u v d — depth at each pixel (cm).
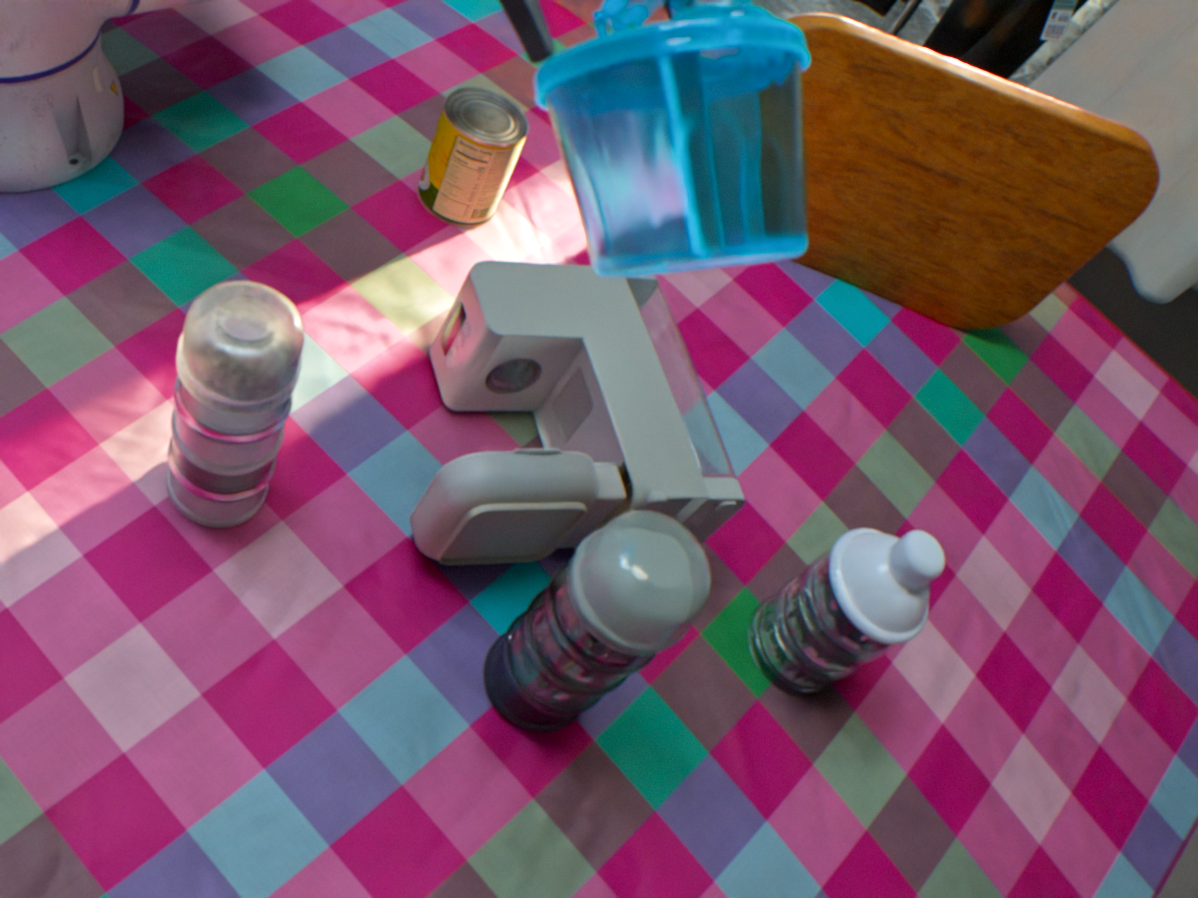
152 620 72.7
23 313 82.6
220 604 73.1
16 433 78.4
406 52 95.8
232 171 88.7
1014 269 75.3
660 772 68.4
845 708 69.9
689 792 67.8
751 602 73.1
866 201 76.8
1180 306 128.1
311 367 80.6
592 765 68.6
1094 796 66.8
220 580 73.8
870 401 80.5
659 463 66.0
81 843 67.1
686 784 68.0
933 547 56.0
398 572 74.0
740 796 67.6
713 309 83.8
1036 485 77.7
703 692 70.5
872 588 58.9
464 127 77.9
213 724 69.9
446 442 78.1
